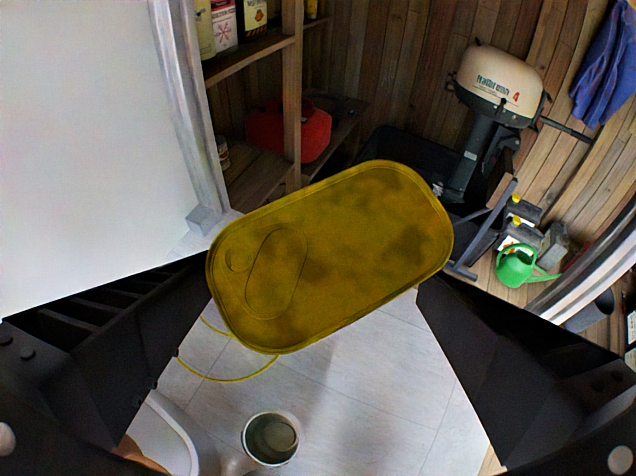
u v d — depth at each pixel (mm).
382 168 134
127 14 214
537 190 1558
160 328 78
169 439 284
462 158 1300
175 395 348
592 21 636
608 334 1213
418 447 319
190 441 257
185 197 472
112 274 369
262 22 637
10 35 96
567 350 52
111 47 223
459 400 357
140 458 193
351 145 1917
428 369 387
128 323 62
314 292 114
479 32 1101
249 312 109
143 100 307
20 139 169
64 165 238
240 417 340
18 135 165
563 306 274
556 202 1483
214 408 344
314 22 1155
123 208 352
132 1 207
